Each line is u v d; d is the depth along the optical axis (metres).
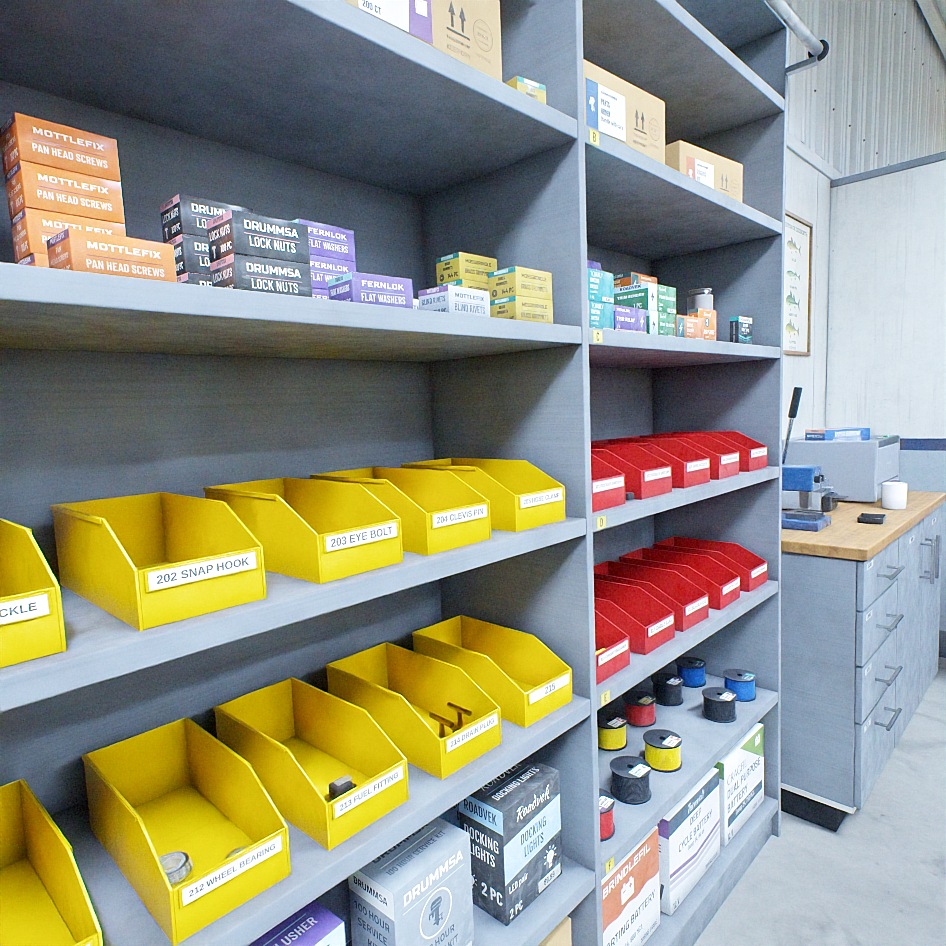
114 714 0.978
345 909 1.064
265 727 1.067
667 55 1.462
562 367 1.168
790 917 1.699
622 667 1.331
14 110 0.861
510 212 1.212
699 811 1.658
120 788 0.911
